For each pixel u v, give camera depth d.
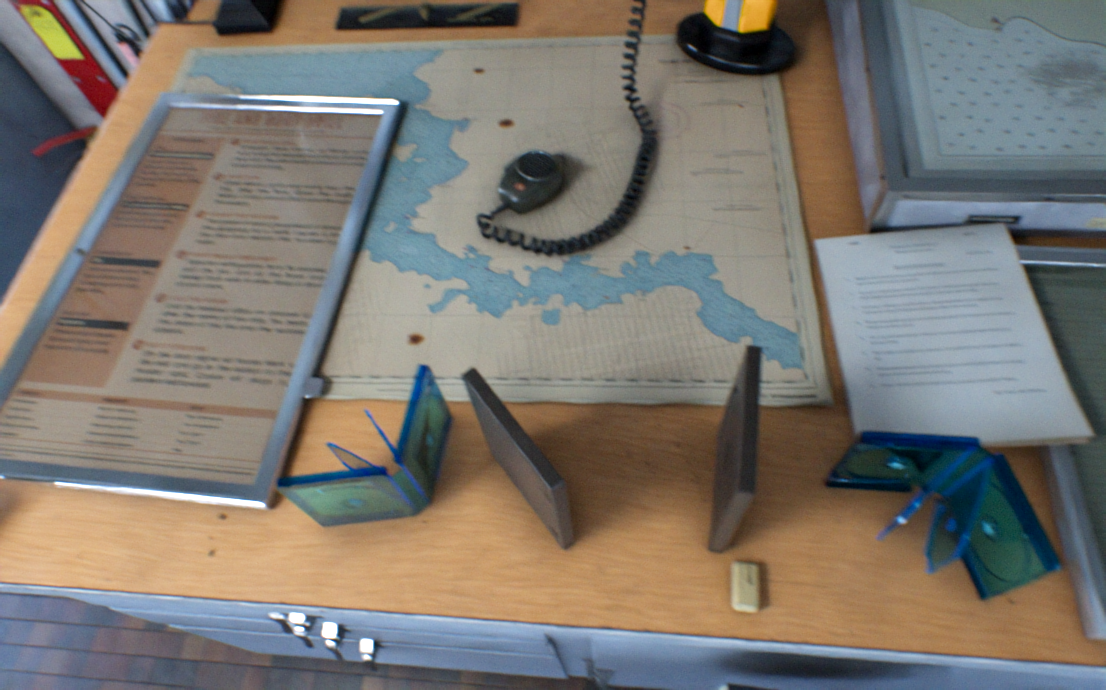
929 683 1.031
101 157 1.070
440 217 0.962
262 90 1.120
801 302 0.854
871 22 0.943
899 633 0.670
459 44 1.144
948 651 0.659
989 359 0.780
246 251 0.948
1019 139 0.863
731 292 0.868
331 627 1.052
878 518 0.725
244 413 0.824
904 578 0.694
